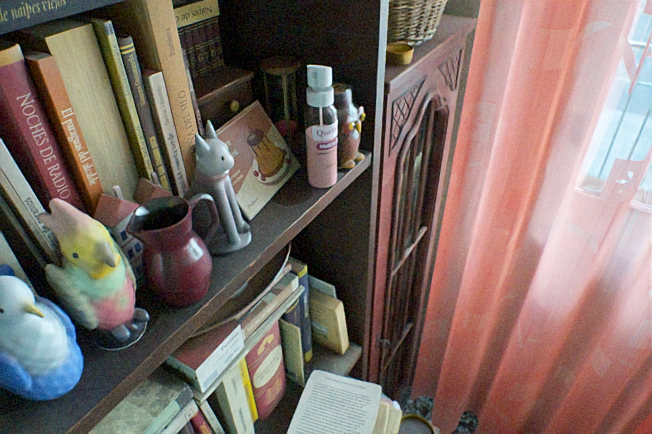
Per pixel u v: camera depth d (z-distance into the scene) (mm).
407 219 1072
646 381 1192
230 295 471
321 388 831
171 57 446
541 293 1119
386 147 812
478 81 1008
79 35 373
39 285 464
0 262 362
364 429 767
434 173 1149
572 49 866
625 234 1023
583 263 1001
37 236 378
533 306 1160
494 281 1181
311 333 946
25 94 350
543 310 1130
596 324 1195
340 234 798
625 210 973
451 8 1049
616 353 1107
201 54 579
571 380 1335
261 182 567
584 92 936
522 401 1382
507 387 1362
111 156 436
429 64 864
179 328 418
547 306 1115
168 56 443
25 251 405
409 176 999
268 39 657
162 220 426
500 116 952
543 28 788
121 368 385
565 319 1131
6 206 357
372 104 621
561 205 1026
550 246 1063
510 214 1039
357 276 833
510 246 1122
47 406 357
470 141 1103
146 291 455
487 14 918
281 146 612
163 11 421
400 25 785
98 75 398
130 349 400
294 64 610
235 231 490
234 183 533
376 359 1244
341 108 581
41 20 337
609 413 1335
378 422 808
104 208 414
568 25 779
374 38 567
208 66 596
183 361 579
